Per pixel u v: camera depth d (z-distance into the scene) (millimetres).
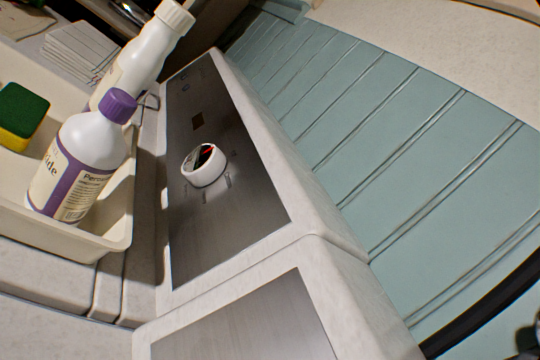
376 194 351
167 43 292
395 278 289
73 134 215
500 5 312
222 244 296
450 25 377
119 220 278
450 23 378
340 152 425
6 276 196
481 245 243
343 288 189
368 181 369
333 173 416
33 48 440
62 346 193
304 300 192
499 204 246
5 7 452
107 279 267
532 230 218
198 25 1135
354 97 455
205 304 229
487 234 244
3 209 185
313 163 454
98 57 527
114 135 233
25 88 312
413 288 271
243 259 273
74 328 210
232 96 507
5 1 465
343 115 455
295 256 219
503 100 281
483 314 202
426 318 253
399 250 300
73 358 193
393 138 369
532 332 183
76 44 495
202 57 752
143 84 293
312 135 486
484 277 230
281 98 609
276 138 400
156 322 241
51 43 445
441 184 298
